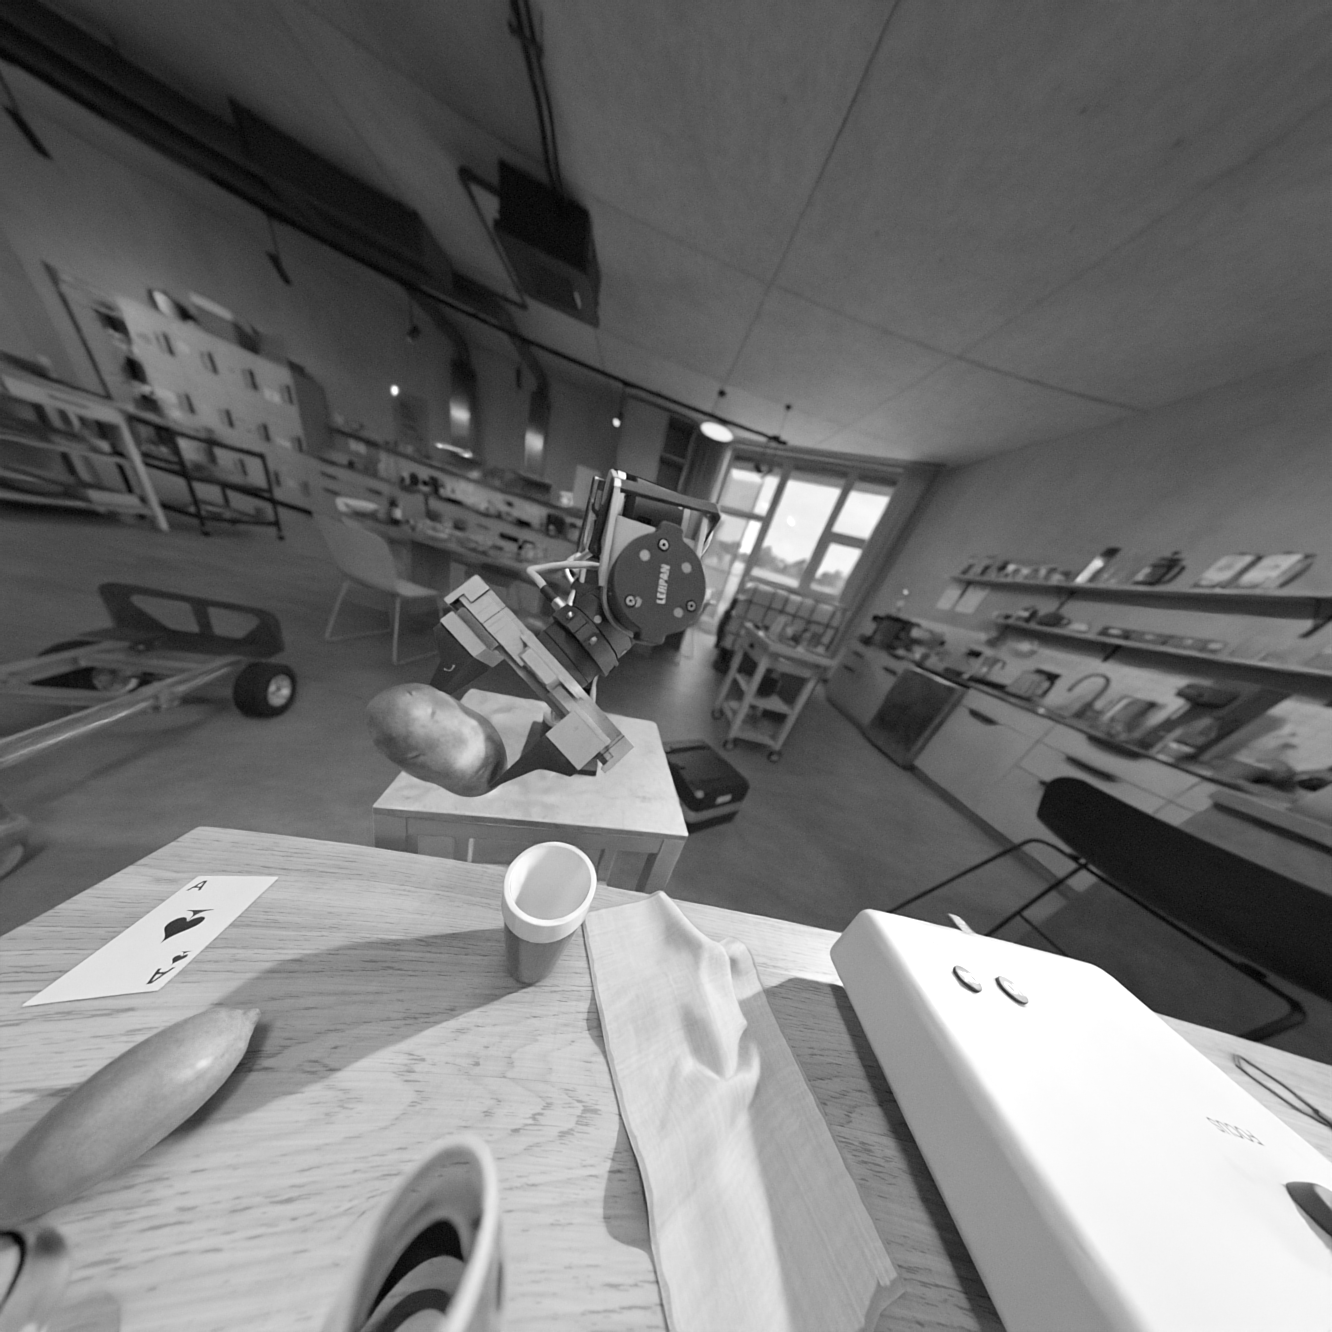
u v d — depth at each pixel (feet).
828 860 5.966
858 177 6.162
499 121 7.318
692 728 9.055
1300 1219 0.935
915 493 14.706
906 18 4.846
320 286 16.516
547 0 5.717
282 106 9.366
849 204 6.513
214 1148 0.803
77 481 10.323
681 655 15.303
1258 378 8.234
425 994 1.048
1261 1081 1.692
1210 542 7.913
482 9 6.103
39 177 15.946
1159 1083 1.077
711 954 1.258
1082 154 5.512
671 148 6.588
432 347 17.161
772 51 5.312
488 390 17.756
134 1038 0.900
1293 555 6.838
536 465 18.375
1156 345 7.845
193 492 11.067
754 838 5.918
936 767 9.651
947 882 4.180
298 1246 0.742
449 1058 0.956
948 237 6.620
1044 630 9.515
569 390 17.741
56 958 0.991
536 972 1.078
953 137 5.555
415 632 9.554
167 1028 0.808
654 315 10.576
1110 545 9.216
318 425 17.941
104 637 4.680
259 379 16.607
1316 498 7.156
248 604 8.347
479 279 12.073
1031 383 9.259
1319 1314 0.819
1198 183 5.662
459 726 0.740
